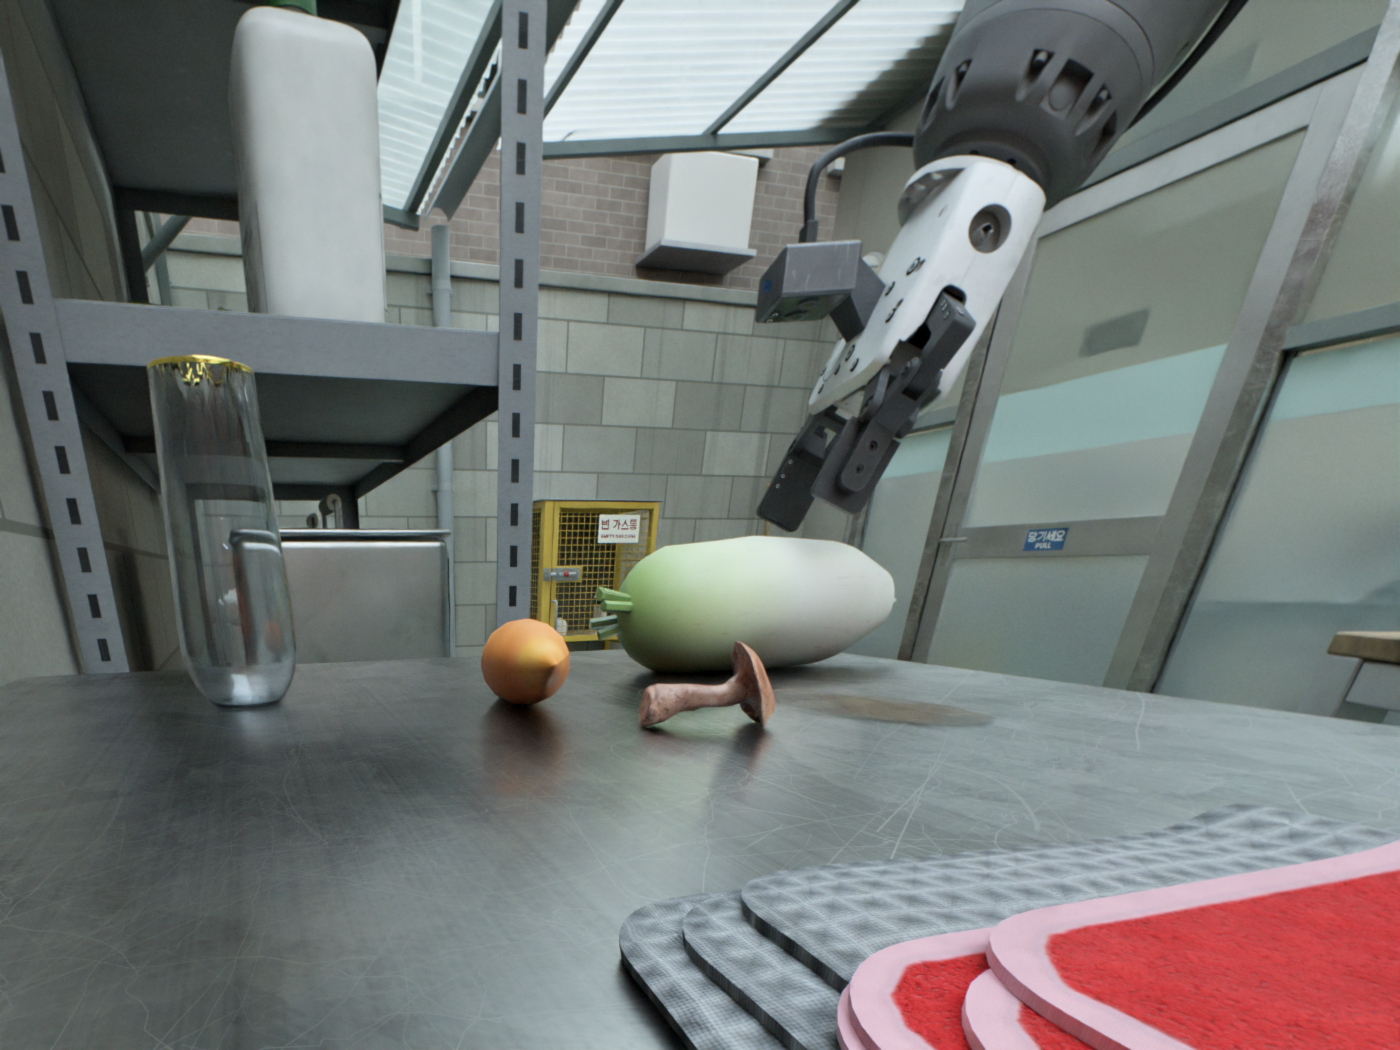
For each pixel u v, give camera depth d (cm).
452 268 296.4
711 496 369.1
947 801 20.8
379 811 20.6
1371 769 23.4
